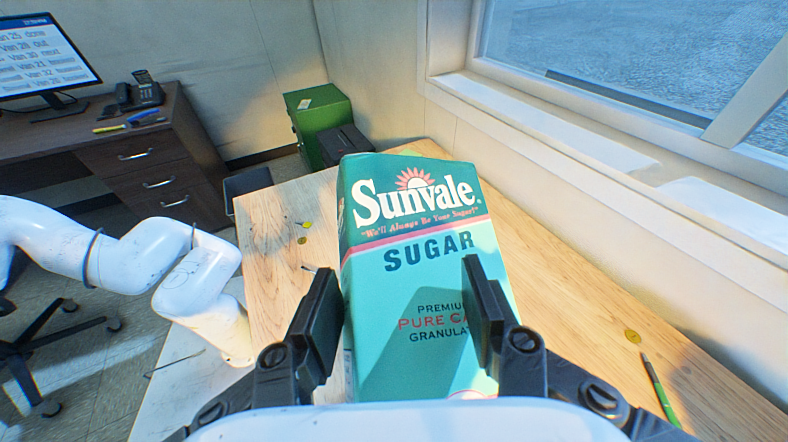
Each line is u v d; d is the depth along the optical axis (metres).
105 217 1.946
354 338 0.115
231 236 1.755
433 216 0.151
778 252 0.381
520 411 0.055
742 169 0.487
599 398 0.070
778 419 0.411
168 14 1.578
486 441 0.051
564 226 0.684
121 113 1.399
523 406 0.056
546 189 0.693
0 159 1.108
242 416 0.062
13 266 1.026
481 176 0.907
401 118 1.283
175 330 0.750
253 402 0.078
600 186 0.562
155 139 1.323
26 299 1.485
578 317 0.536
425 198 0.156
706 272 0.462
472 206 0.164
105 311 1.411
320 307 0.107
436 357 0.117
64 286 1.535
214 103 1.948
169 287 0.483
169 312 0.475
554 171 0.645
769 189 0.468
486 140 0.824
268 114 2.159
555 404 0.056
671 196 0.469
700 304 0.486
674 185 0.489
